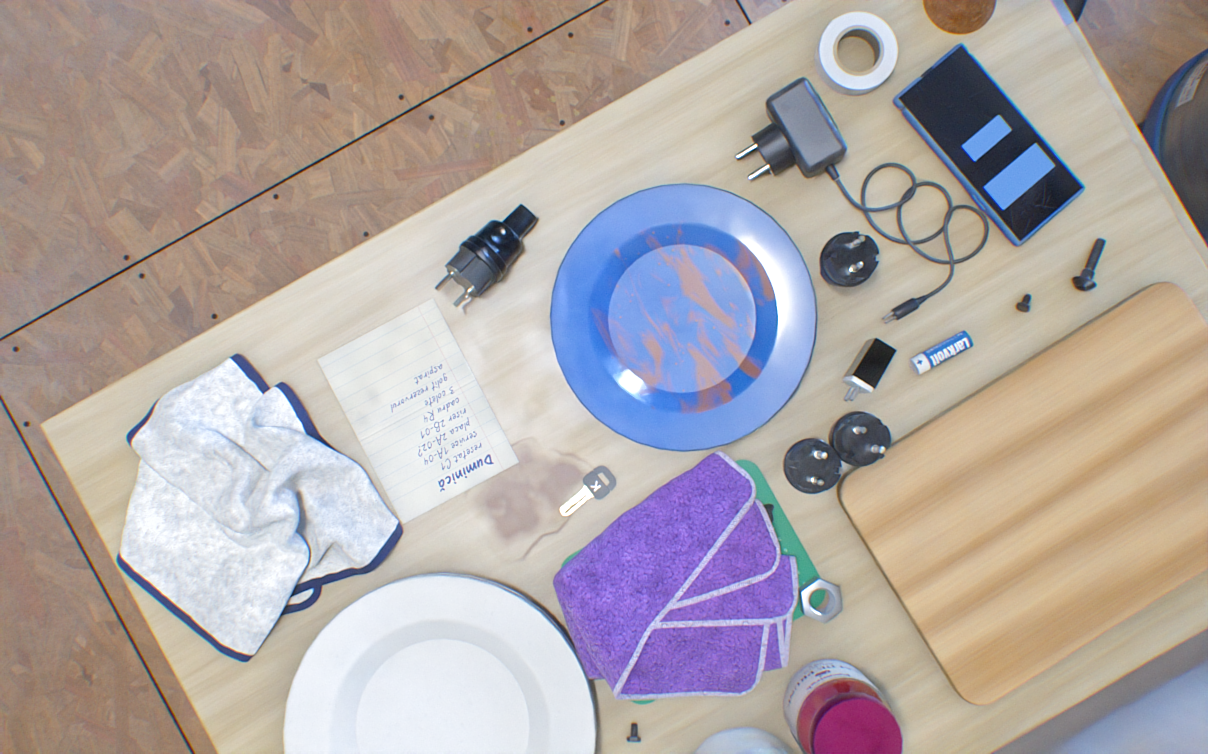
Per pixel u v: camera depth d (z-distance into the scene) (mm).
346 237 1610
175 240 1611
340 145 1615
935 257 867
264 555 839
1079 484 846
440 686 843
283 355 863
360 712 841
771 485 860
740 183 869
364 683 840
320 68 1619
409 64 1619
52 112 1616
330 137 1615
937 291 859
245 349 863
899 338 865
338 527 835
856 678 788
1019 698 855
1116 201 869
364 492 850
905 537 844
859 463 801
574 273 847
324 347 864
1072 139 870
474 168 1614
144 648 1589
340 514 843
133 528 846
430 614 832
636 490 860
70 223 1610
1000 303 866
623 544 829
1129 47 1622
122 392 862
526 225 850
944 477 846
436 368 863
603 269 851
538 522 858
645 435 842
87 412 861
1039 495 845
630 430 842
